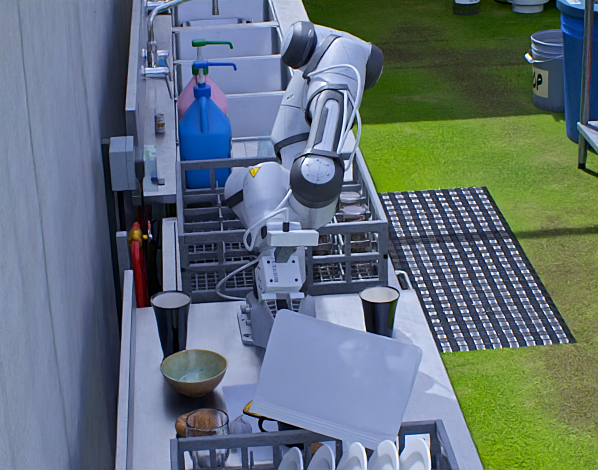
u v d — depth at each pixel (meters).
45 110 2.473
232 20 5.899
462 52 8.153
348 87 2.694
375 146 6.763
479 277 5.368
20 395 1.879
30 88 2.251
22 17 2.178
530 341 4.881
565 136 6.795
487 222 5.849
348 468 2.380
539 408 4.481
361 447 2.311
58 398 2.387
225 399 2.862
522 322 5.014
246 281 3.461
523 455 4.234
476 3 8.911
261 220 2.505
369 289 2.985
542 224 5.827
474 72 7.780
